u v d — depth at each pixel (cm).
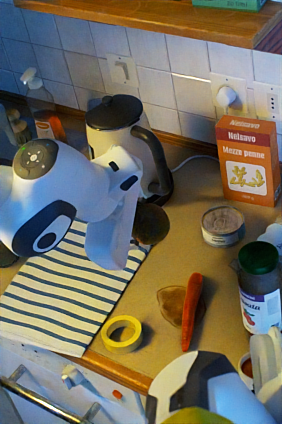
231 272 141.0
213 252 145.7
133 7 127.9
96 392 143.8
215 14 121.2
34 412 174.9
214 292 138.1
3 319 140.7
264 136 140.3
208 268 142.8
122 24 127.2
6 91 198.4
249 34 114.7
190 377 67.9
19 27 178.2
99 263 123.3
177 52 154.5
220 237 144.3
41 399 150.4
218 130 144.3
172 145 173.5
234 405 70.3
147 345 131.5
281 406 72.6
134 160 117.2
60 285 145.2
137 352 130.8
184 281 141.3
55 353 137.7
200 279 137.7
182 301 137.6
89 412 146.4
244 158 146.3
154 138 143.1
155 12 125.2
